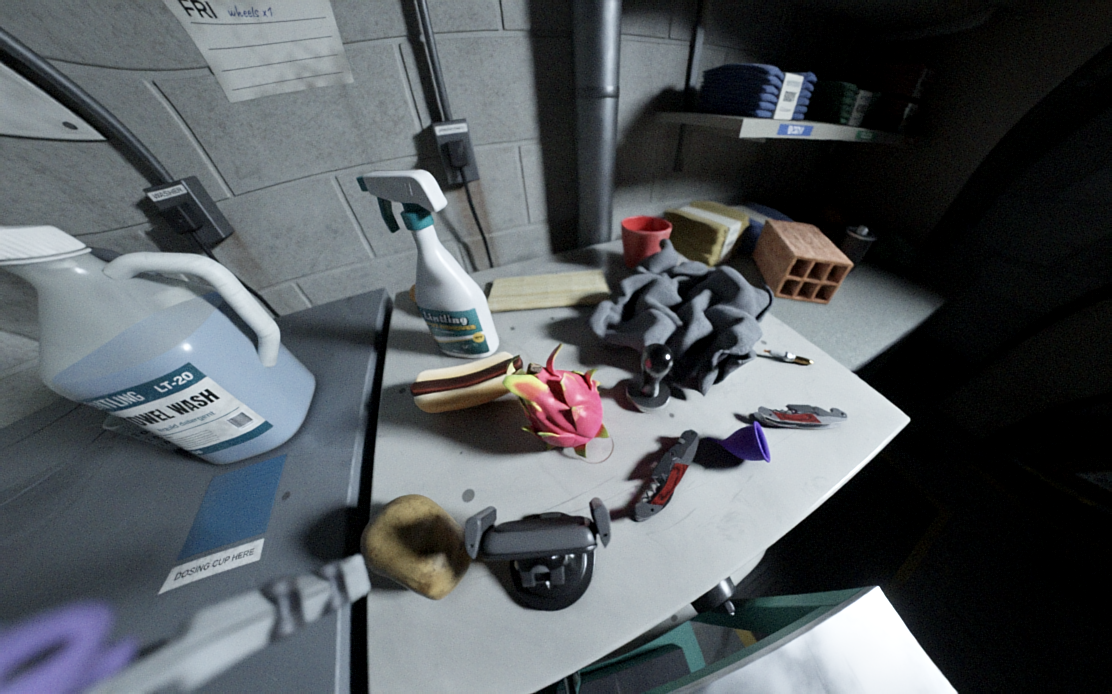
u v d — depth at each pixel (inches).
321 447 12.77
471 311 14.39
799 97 20.75
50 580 8.38
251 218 18.97
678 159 30.40
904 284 27.38
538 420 10.59
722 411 13.59
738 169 35.08
